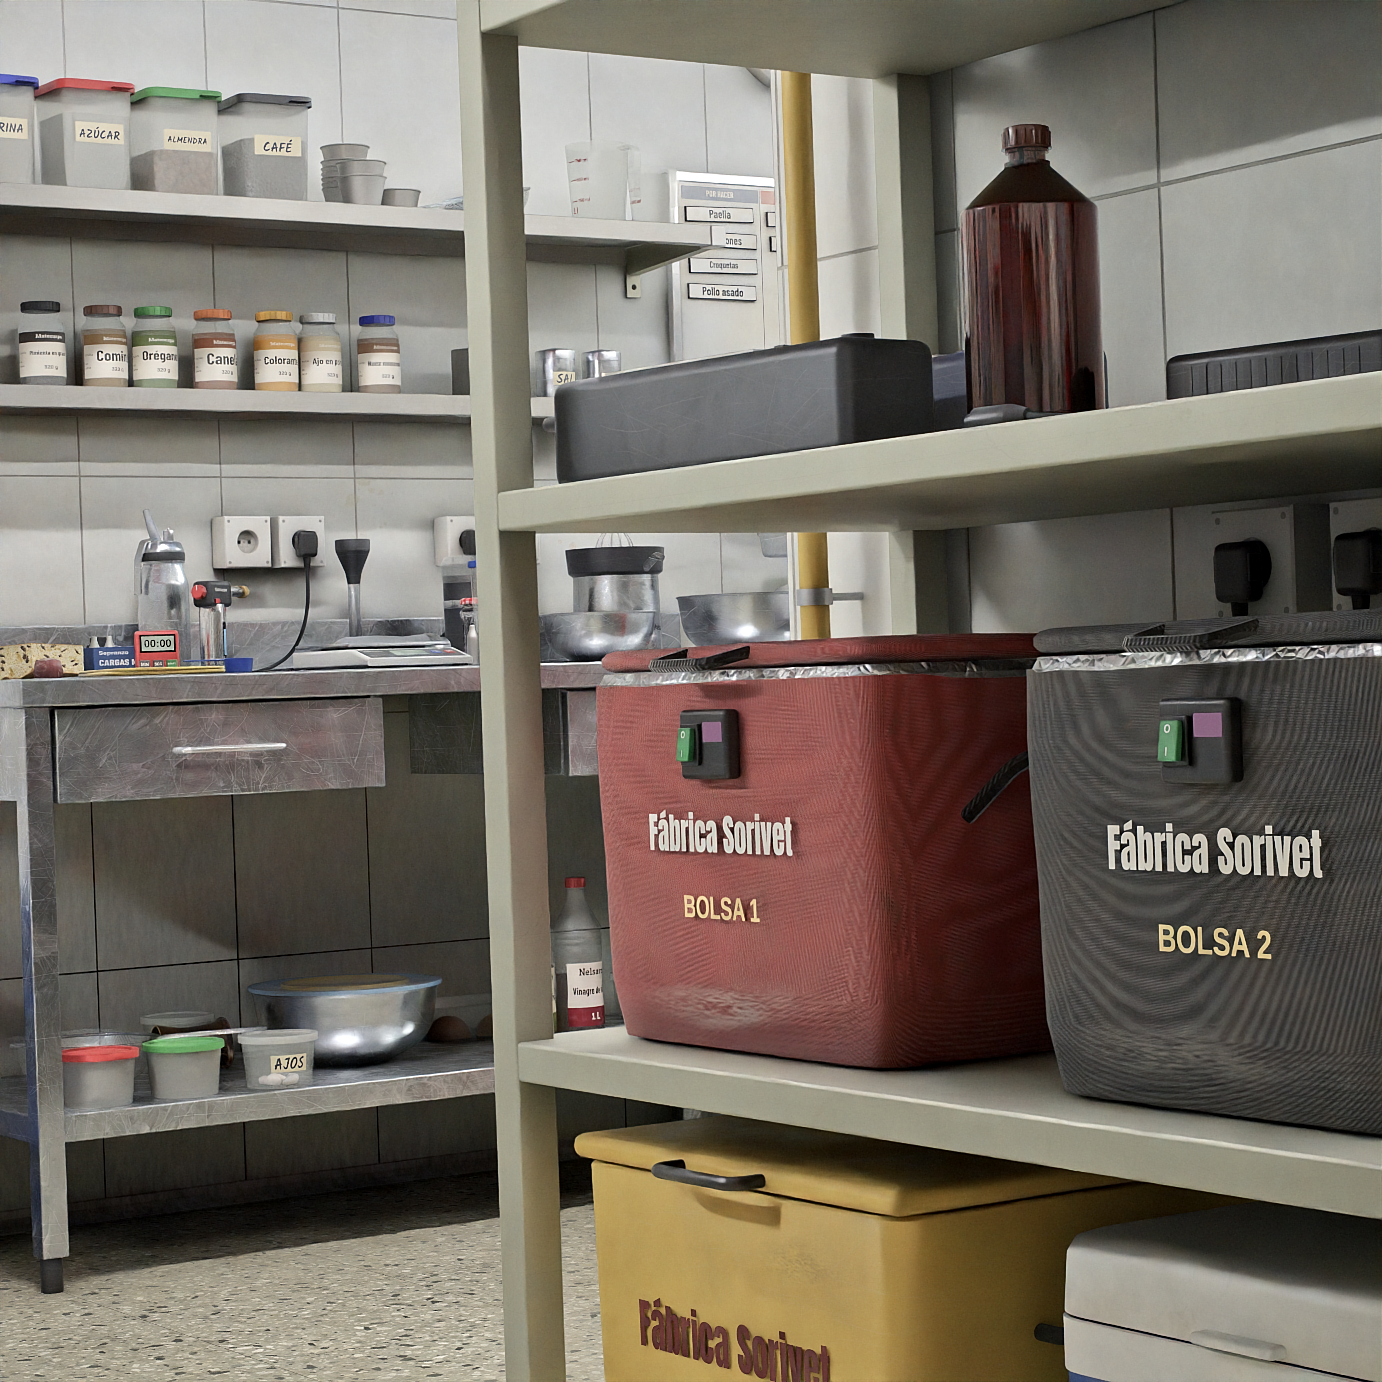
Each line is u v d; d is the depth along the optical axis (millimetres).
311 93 5426
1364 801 1776
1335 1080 1810
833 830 2190
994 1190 2155
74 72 5187
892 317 2681
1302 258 2347
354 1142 5436
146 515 5176
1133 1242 2007
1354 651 1782
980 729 2205
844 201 2808
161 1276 4644
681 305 5817
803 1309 2205
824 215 2833
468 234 2466
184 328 5287
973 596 2676
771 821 2250
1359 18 2293
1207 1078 1899
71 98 5069
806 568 2765
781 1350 2226
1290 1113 1846
